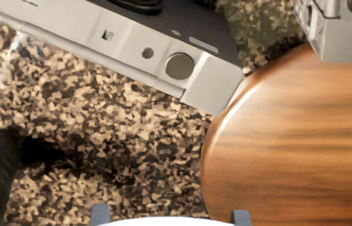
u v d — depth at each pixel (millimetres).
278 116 363
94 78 369
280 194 380
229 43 325
